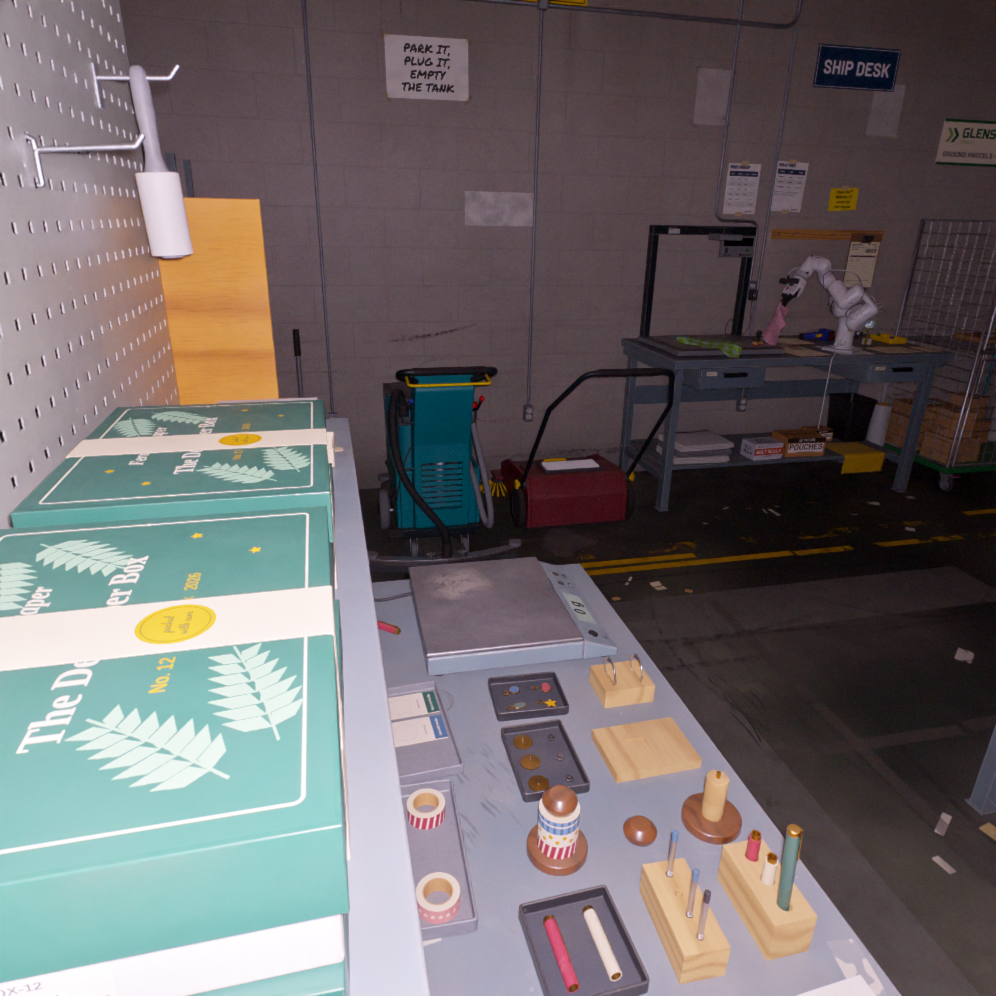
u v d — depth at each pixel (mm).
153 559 420
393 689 1082
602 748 969
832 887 1817
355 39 3522
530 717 1042
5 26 614
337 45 3514
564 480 3822
